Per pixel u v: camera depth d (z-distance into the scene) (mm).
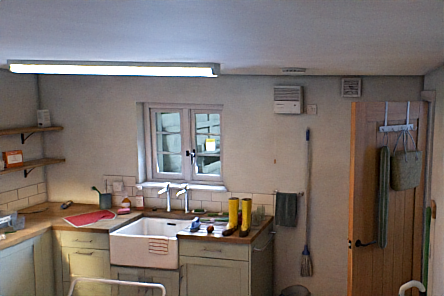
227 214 3570
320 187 3529
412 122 3056
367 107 2672
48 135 3983
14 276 3126
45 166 4034
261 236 3338
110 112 3828
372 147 2769
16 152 3575
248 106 3563
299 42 1137
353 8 668
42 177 4017
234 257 3130
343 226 3534
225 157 3666
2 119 3610
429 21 788
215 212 3724
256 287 3272
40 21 897
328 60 1777
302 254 3641
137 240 3244
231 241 3096
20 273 3172
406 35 979
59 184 4031
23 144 3809
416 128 2982
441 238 1818
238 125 3603
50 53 1772
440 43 1138
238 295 3172
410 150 3056
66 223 3424
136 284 2109
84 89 3848
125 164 3869
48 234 3385
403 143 3008
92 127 3884
